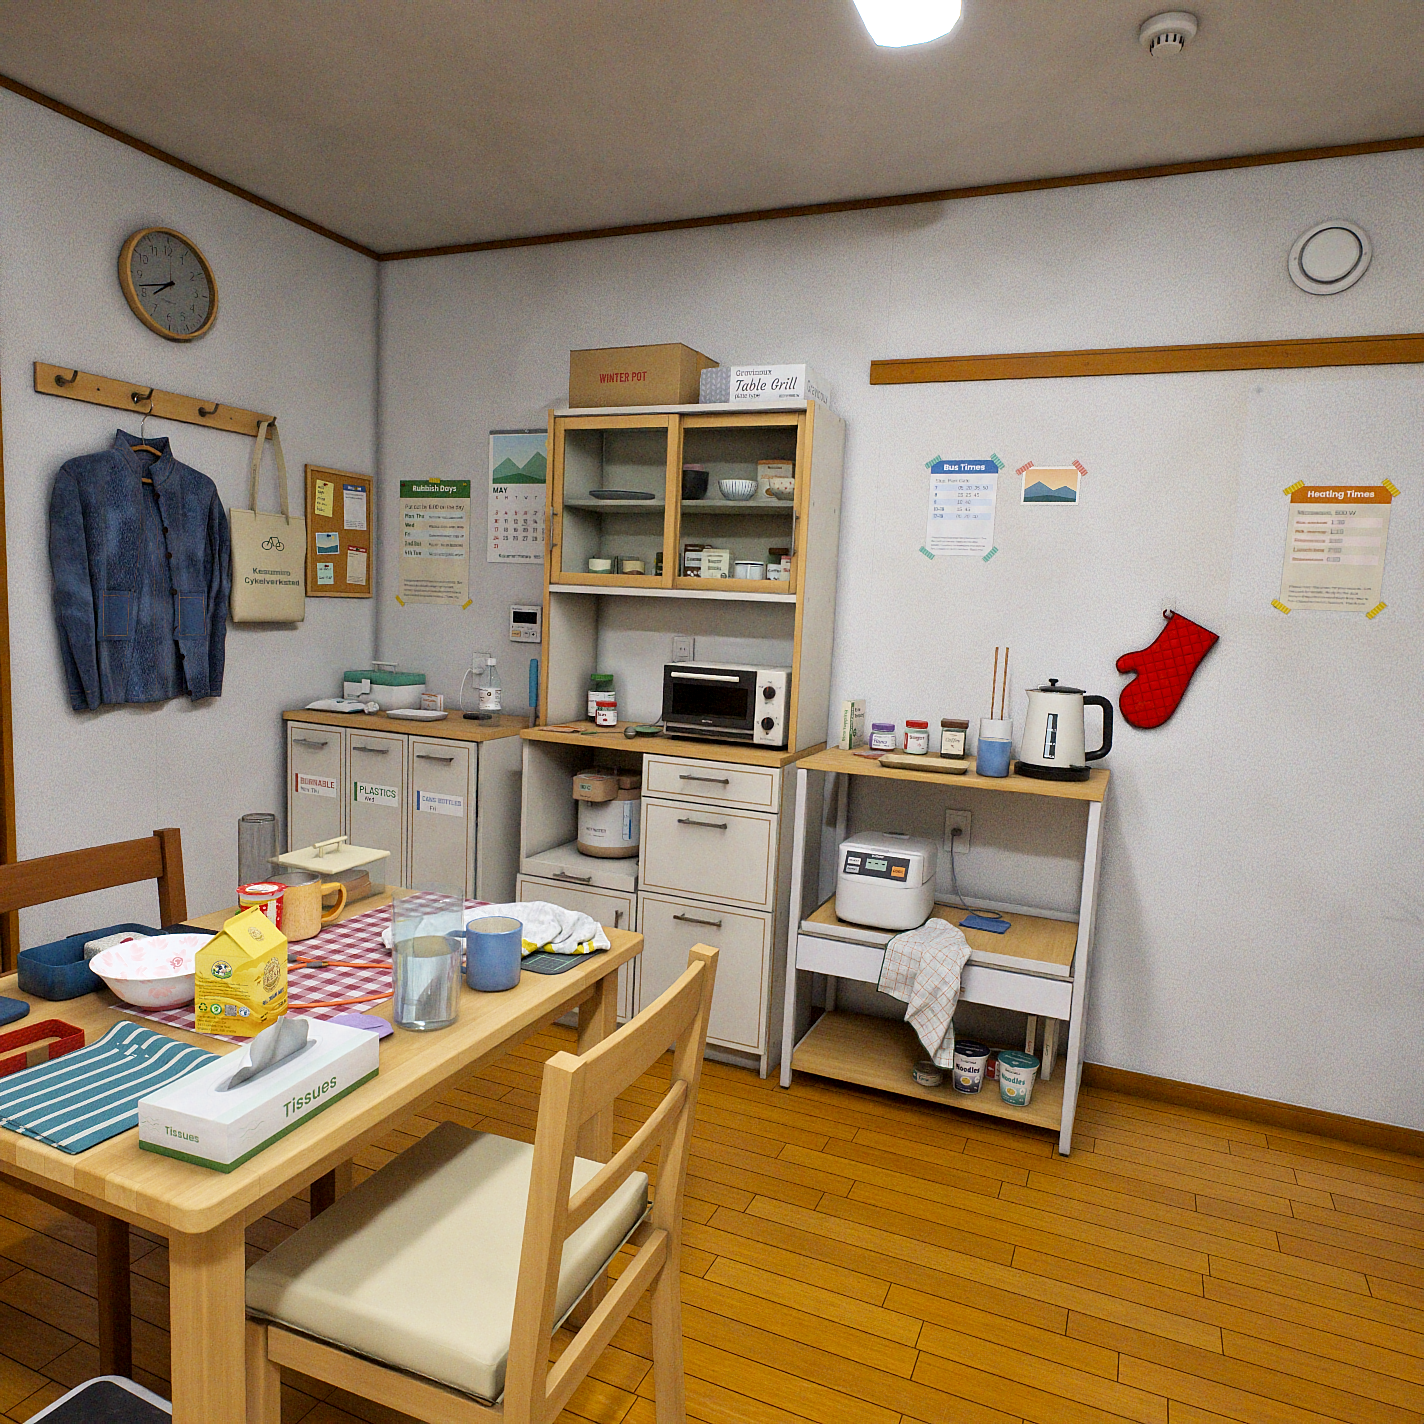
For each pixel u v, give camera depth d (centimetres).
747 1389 165.6
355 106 240.9
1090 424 264.7
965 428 277.1
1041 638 274.1
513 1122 245.5
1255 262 247.0
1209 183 249.3
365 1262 124.1
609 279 315.2
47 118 244.5
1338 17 187.9
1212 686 258.8
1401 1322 189.1
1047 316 266.5
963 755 273.8
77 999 137.2
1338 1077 255.3
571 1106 103.3
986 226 270.5
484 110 239.9
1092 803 231.8
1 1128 104.8
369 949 160.8
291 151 267.8
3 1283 182.1
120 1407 129.2
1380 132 230.4
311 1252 125.5
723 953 273.2
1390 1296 196.3
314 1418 155.9
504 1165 146.5
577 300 320.2
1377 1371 176.2
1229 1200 226.5
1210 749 260.2
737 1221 210.4
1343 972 252.8
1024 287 268.1
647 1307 183.7
